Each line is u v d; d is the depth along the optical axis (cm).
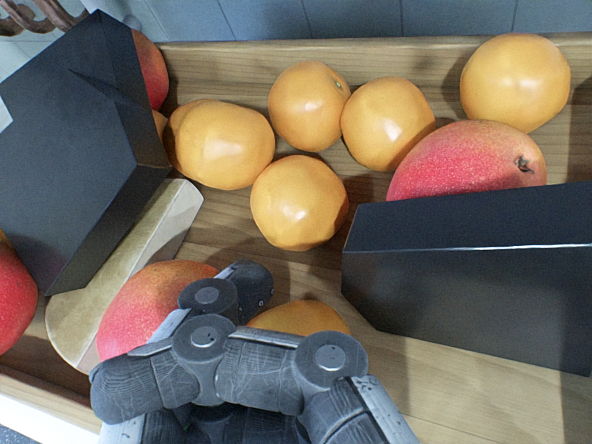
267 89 36.0
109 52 26.9
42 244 24.7
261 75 35.7
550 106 23.6
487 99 24.5
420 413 21.7
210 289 17.8
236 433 14.7
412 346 23.3
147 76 33.1
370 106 24.9
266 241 28.9
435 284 18.2
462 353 22.4
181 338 13.8
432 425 21.3
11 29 56.5
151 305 20.4
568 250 14.2
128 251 28.0
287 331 19.4
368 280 19.8
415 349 23.2
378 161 25.9
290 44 32.3
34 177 24.8
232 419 14.8
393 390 22.5
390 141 24.8
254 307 18.6
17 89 29.4
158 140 25.2
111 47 27.2
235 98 36.5
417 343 23.3
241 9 47.1
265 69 34.9
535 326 18.2
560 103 23.9
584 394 20.2
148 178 24.1
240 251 29.1
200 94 38.0
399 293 19.7
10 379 25.0
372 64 31.2
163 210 29.0
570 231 14.3
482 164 19.2
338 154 30.8
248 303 18.3
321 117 27.2
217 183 24.7
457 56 28.5
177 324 16.1
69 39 27.8
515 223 15.5
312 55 32.1
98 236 24.6
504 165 19.2
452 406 21.4
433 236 16.9
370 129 24.9
